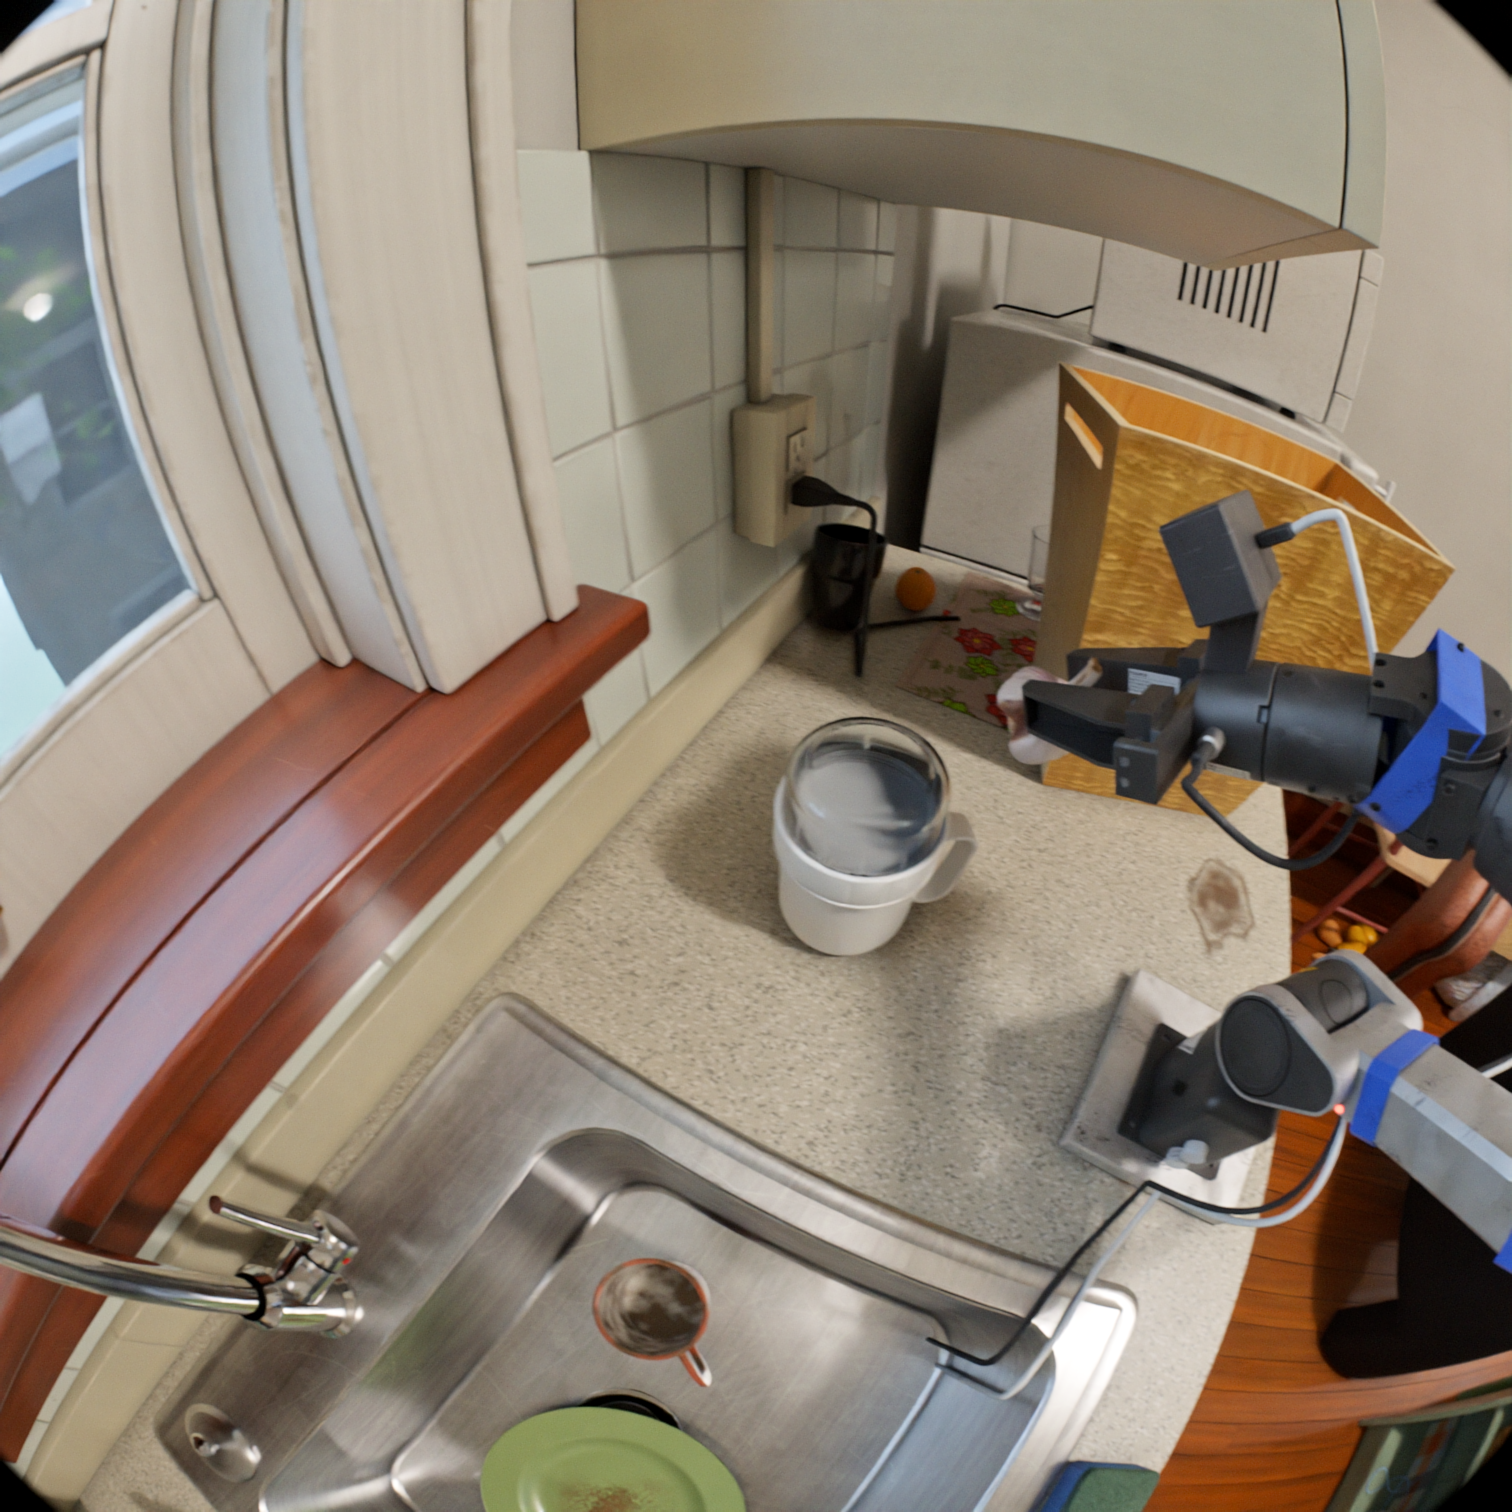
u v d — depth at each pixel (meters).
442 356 0.213
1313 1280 0.649
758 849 0.492
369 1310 0.234
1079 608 0.412
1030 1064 0.362
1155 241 0.338
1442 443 0.679
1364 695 0.172
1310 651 0.338
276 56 0.073
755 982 0.414
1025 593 0.764
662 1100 0.352
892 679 0.637
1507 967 0.772
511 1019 0.388
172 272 0.147
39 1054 0.138
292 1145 0.269
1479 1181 0.076
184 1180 0.192
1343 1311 0.529
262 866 0.226
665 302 0.326
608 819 0.493
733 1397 0.315
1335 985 0.213
